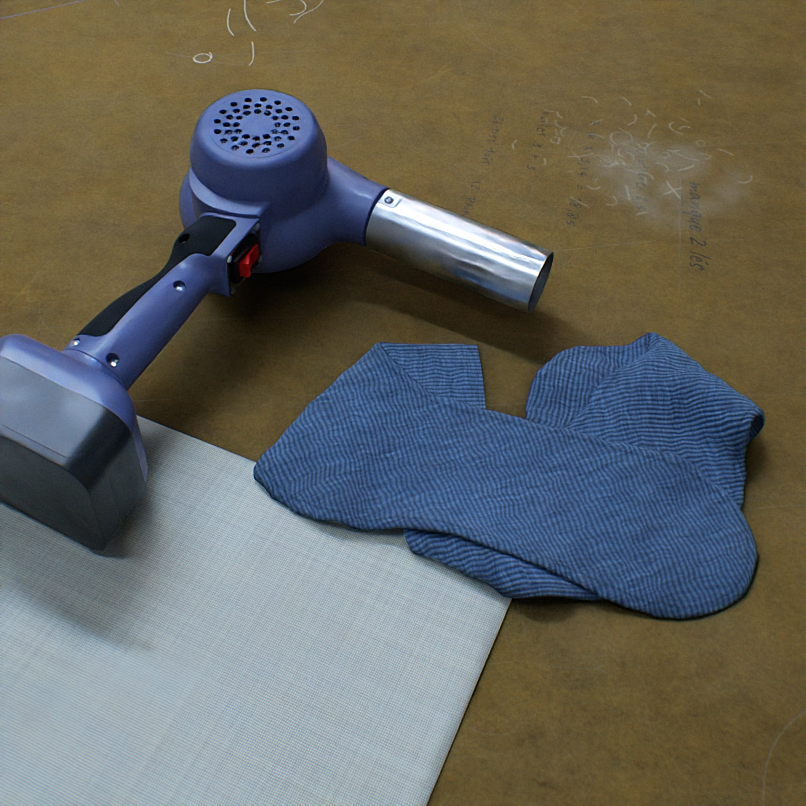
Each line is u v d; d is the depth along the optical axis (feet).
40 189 2.180
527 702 1.448
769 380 1.865
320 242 1.914
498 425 1.744
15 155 2.256
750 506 1.679
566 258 2.073
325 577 1.568
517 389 1.836
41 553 1.586
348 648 1.492
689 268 2.062
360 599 1.545
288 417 1.781
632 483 1.662
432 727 1.417
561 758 1.396
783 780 1.384
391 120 2.378
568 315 1.964
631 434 1.726
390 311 1.960
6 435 1.435
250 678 1.457
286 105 1.878
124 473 1.507
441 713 1.430
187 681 1.453
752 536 1.625
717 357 1.900
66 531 1.570
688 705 1.451
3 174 2.210
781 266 2.072
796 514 1.671
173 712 1.423
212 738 1.400
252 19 2.662
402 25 2.660
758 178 2.263
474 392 1.812
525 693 1.456
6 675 1.453
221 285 1.787
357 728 1.414
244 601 1.538
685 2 2.773
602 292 2.009
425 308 1.968
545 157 2.297
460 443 1.719
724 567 1.579
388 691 1.450
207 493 1.664
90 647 1.485
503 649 1.500
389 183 2.222
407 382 1.780
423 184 2.222
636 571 1.563
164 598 1.540
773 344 1.926
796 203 2.208
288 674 1.463
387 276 2.025
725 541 1.607
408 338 1.914
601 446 1.707
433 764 1.383
